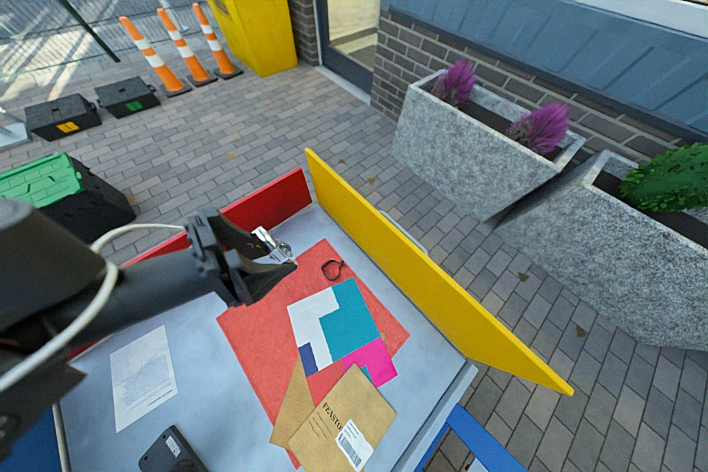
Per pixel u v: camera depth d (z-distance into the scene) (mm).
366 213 357
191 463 328
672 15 595
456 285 279
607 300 902
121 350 409
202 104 1652
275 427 359
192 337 425
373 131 1567
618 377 847
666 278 703
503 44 881
